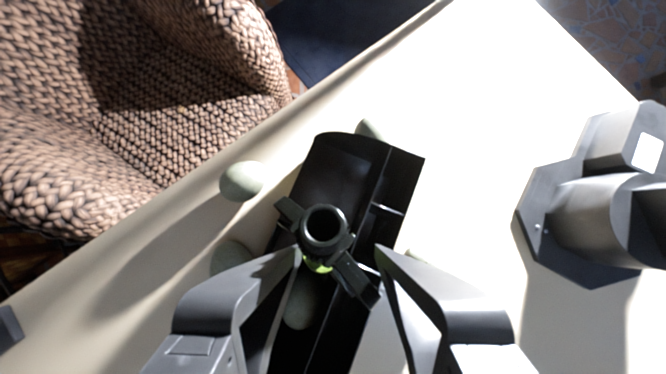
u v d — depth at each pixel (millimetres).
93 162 624
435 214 339
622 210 258
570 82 371
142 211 341
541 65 375
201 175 349
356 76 373
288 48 1218
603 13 1252
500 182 346
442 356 63
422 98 367
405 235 334
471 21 388
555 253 321
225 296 67
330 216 94
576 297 321
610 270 317
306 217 86
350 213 295
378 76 373
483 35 384
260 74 697
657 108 306
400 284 95
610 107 364
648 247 251
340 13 1250
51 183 473
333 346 275
